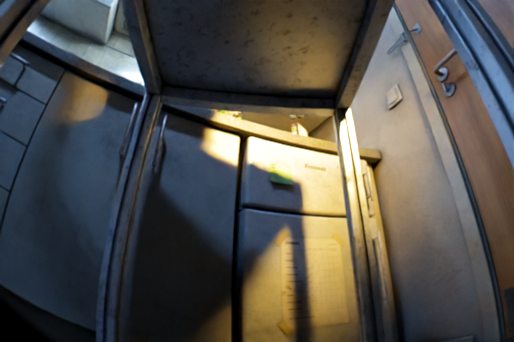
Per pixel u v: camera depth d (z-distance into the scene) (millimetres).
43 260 330
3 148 462
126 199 489
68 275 342
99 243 459
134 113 752
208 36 667
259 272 579
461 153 818
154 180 675
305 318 501
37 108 607
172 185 692
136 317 349
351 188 598
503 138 212
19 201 400
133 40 618
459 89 948
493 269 485
